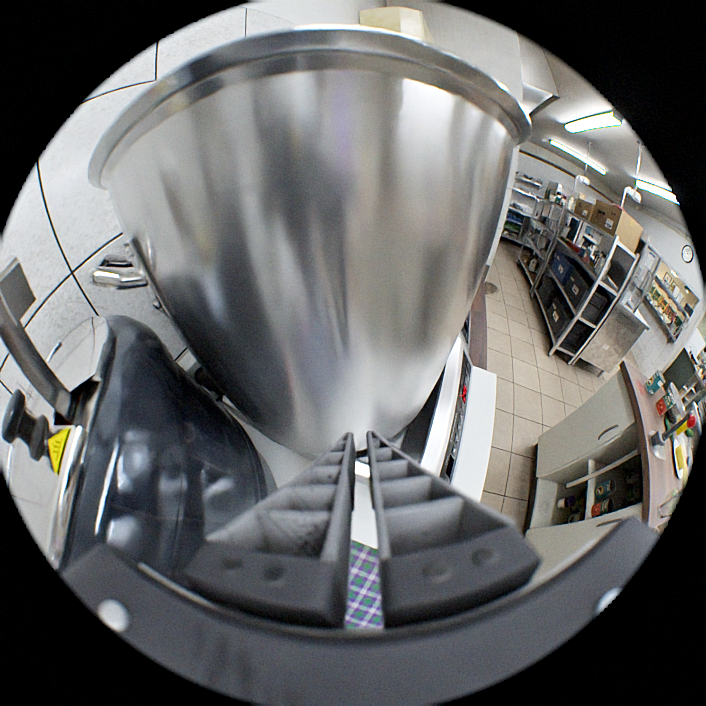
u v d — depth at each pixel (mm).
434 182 59
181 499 91
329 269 78
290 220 62
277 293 83
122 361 92
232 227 61
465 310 148
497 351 1682
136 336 114
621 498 300
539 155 2040
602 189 1453
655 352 924
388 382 151
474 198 70
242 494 159
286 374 125
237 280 77
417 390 194
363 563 243
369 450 92
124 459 62
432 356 158
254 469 205
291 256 72
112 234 155
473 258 102
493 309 2079
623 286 721
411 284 93
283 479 345
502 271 2733
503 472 1026
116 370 85
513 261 3064
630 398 345
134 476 62
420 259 84
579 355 1376
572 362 1503
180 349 345
